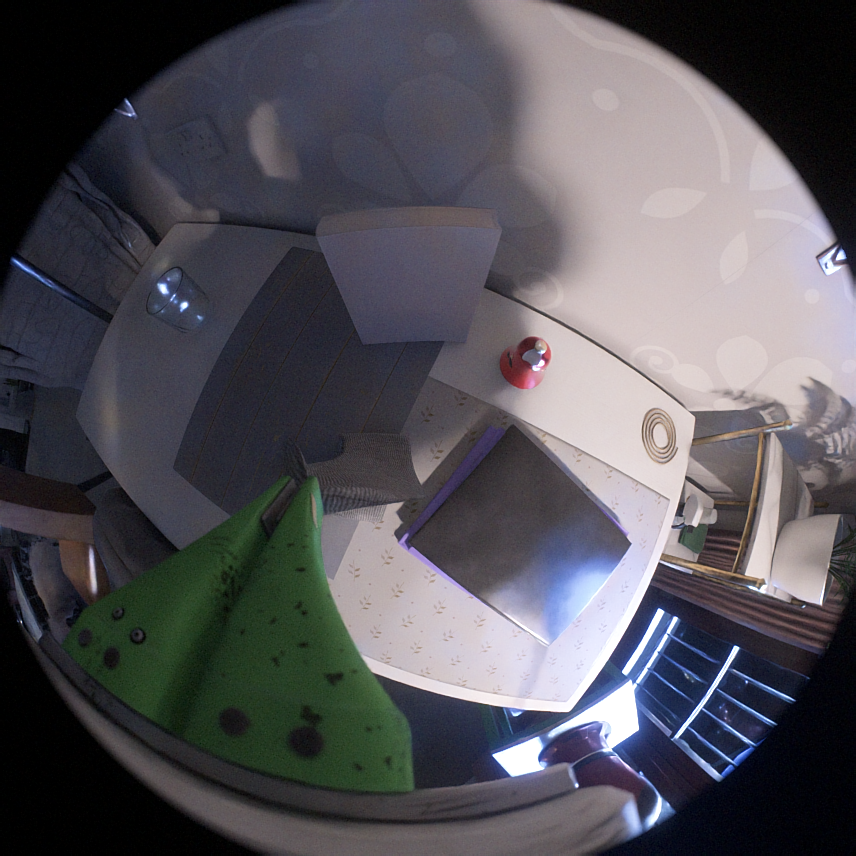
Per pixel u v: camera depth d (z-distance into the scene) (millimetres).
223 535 56
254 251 368
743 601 349
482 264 203
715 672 369
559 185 182
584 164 147
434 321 299
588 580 287
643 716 498
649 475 334
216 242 373
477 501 297
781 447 214
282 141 200
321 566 57
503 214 249
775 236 69
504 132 149
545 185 190
